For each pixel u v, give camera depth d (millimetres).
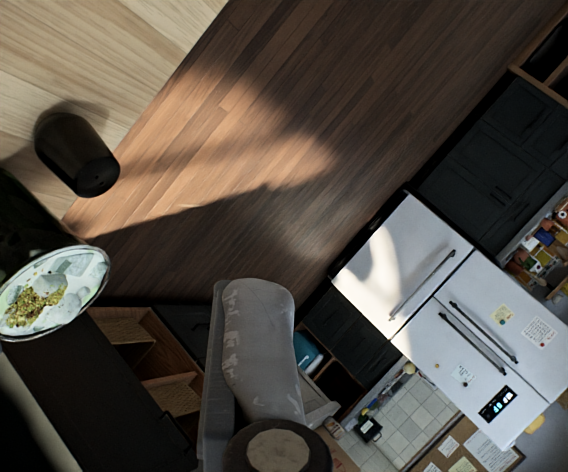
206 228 2619
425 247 4116
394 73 2894
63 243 405
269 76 2150
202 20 506
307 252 3845
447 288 4024
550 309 4451
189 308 2772
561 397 3933
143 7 452
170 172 2125
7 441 1563
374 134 3257
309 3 2018
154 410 1889
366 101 2888
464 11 2975
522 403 3757
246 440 61
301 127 2596
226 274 3140
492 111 4140
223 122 2144
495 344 3808
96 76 466
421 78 3181
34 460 1520
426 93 3388
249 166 2507
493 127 4125
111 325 2269
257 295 88
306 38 2150
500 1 3221
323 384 4901
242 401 67
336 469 2738
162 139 1961
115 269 2315
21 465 1535
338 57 2406
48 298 408
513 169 4044
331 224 3798
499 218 4035
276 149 2573
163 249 2476
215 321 84
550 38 4107
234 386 69
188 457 1812
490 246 4034
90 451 1533
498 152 4096
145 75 503
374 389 4237
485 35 3416
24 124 448
